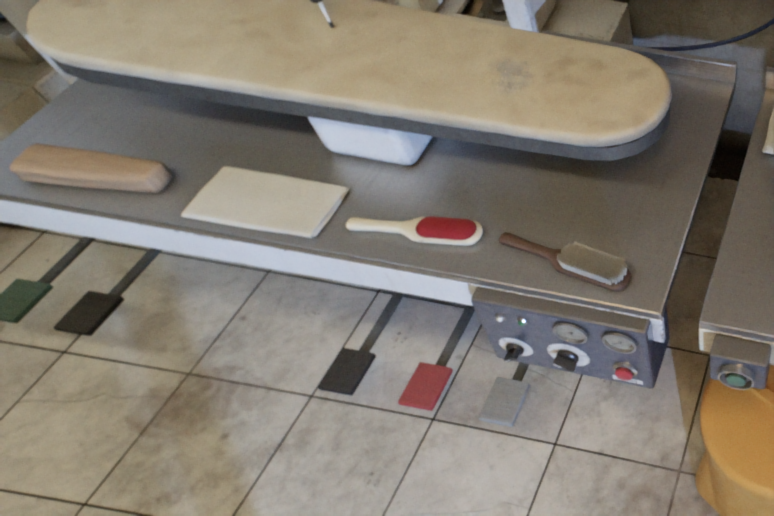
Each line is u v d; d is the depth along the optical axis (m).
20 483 1.952
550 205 1.459
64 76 2.153
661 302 1.325
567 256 1.342
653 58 1.675
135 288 2.285
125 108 1.601
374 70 1.392
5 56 2.352
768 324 1.300
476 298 1.354
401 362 2.136
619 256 1.386
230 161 1.518
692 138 1.573
